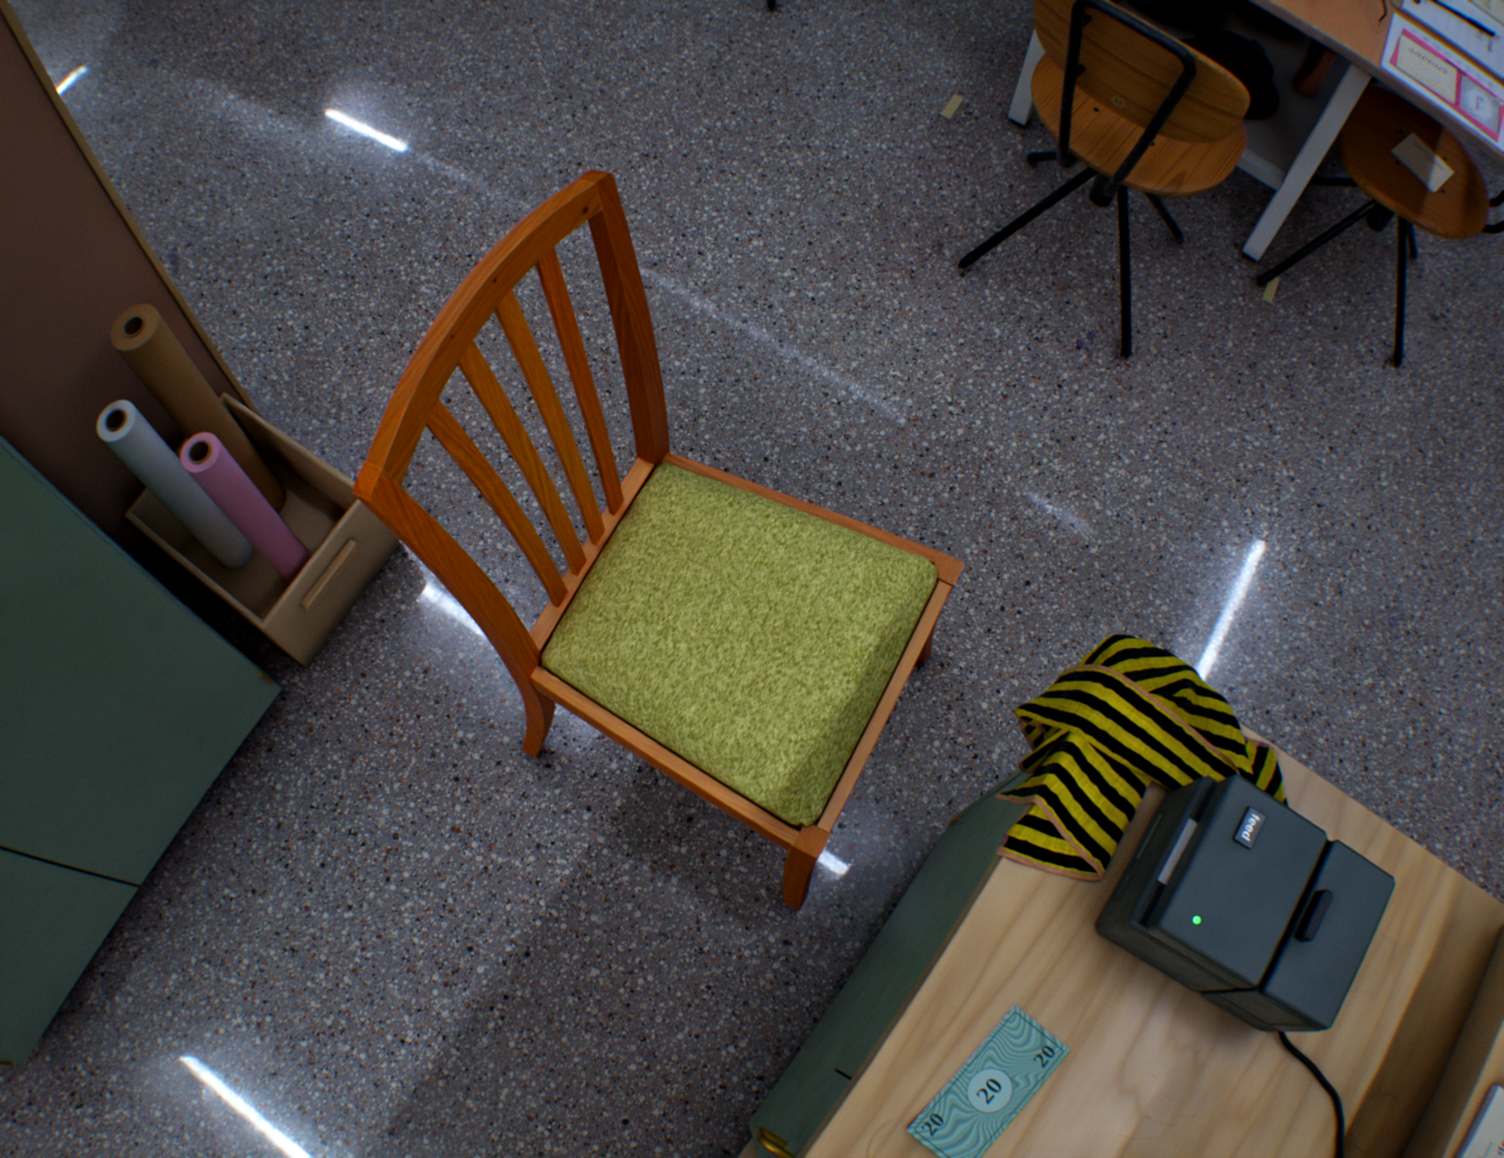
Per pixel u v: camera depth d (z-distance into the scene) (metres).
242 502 1.589
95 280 1.453
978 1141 0.800
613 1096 1.636
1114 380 2.129
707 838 1.797
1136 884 0.818
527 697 1.566
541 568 1.360
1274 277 2.201
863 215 2.268
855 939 1.737
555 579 1.418
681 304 2.175
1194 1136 0.795
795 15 2.512
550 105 2.384
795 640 1.398
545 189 2.287
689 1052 1.666
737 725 1.365
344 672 1.891
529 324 2.156
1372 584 1.975
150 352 1.443
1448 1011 0.823
